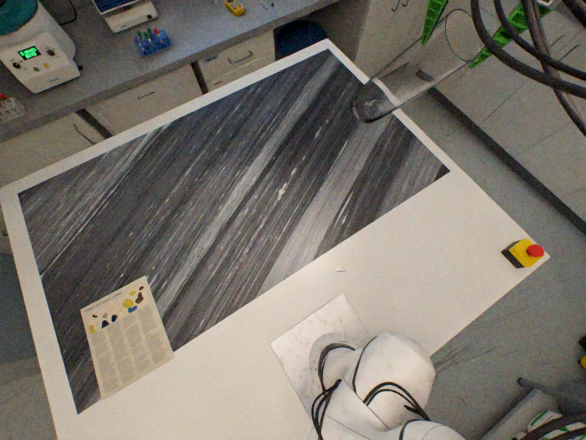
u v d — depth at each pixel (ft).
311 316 2.416
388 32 5.799
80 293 2.532
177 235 2.742
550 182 5.593
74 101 3.406
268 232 2.747
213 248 2.687
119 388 2.236
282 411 2.172
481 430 4.456
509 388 4.677
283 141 3.174
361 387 1.185
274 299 2.501
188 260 2.643
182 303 2.491
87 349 2.351
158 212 2.841
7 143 3.417
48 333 2.406
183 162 3.074
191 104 3.405
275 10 4.061
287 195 2.904
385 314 2.444
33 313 2.471
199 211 2.841
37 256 2.670
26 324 4.690
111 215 2.832
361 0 4.964
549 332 5.008
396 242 2.699
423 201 2.868
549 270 5.441
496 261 2.619
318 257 2.644
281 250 2.674
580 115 0.619
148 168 3.047
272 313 2.455
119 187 2.958
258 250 2.676
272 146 3.148
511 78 5.242
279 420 2.149
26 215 2.839
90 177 3.009
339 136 3.195
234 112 3.346
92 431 2.132
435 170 3.008
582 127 0.613
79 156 3.120
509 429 4.091
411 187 2.929
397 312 2.449
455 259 2.630
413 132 3.213
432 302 2.480
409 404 1.115
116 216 2.827
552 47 4.494
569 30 4.219
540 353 4.878
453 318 2.427
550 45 4.419
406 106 7.091
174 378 2.266
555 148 5.202
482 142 6.638
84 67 3.634
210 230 2.760
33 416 4.577
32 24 3.085
